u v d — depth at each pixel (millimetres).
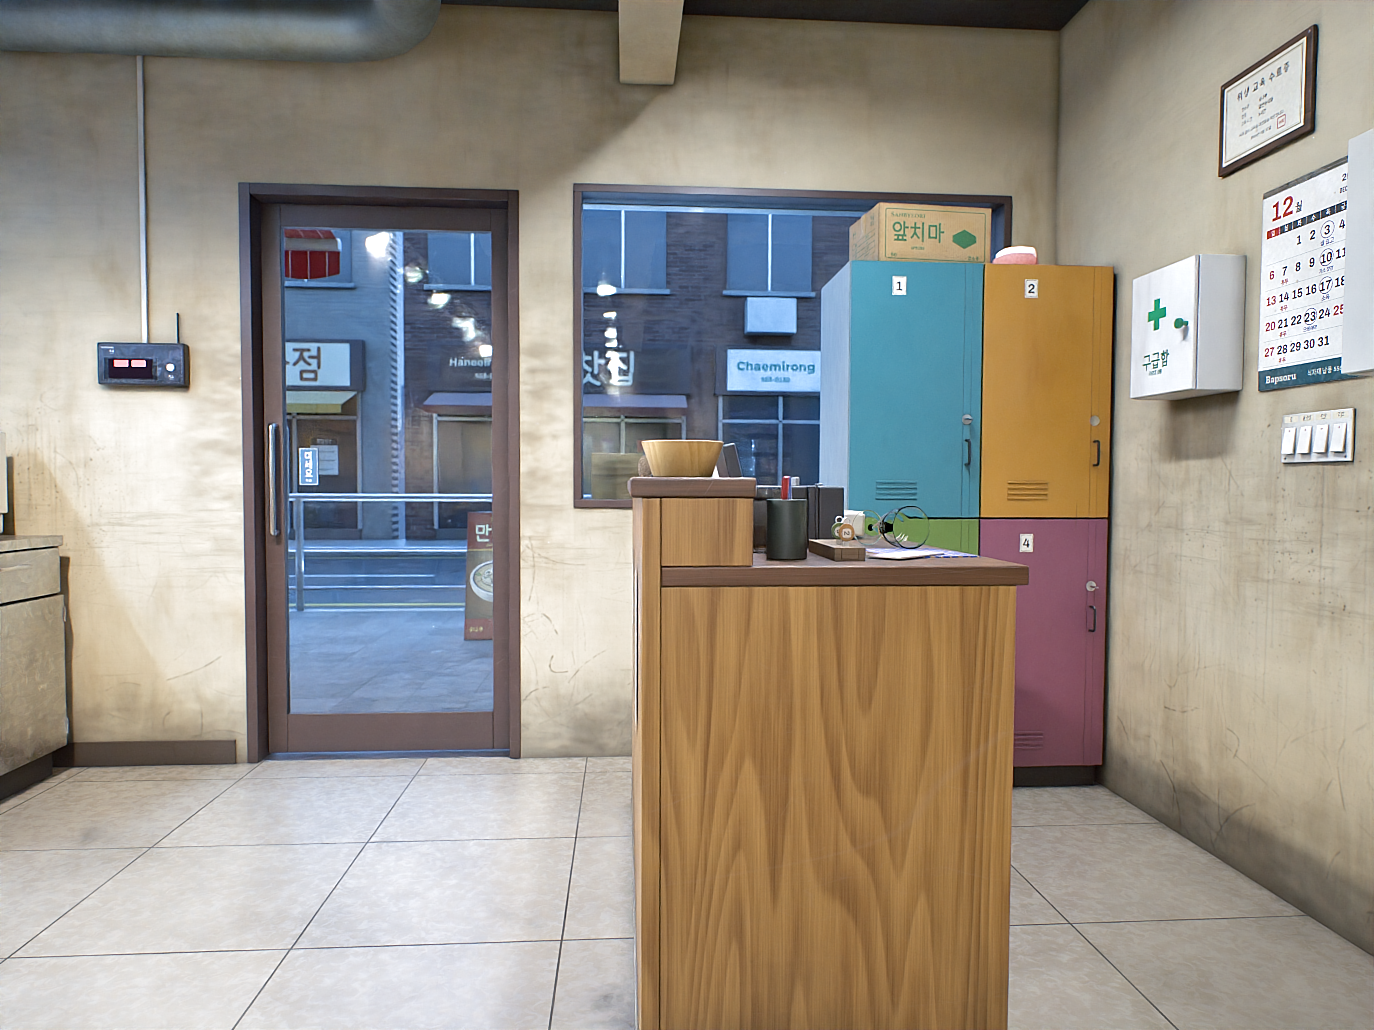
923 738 1352
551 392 3361
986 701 1357
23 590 2963
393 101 3276
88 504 3255
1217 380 2416
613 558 3404
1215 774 2533
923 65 3414
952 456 3007
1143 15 2890
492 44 3294
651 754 1322
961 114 3433
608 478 3559
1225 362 2415
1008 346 3006
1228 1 2482
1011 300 3000
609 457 3556
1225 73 2494
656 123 3349
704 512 1313
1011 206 3452
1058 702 3070
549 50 3310
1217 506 2526
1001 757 1362
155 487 3270
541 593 3389
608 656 3418
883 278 2966
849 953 1357
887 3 3256
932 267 2976
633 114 3342
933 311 2982
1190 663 2646
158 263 3239
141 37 2994
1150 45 2852
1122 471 3010
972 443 3011
